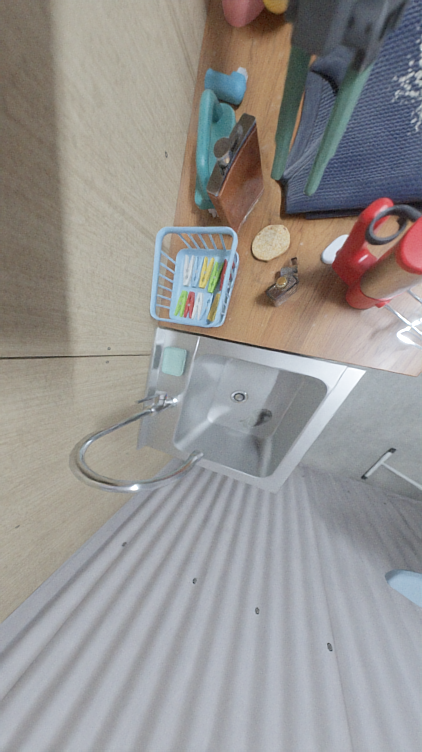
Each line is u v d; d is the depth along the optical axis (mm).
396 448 1244
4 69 168
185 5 262
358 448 1321
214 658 507
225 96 302
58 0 177
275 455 660
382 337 363
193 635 540
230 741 405
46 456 380
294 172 308
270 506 1042
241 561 754
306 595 685
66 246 262
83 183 249
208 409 895
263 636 564
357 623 633
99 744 380
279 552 816
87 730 391
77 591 581
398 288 239
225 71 302
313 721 453
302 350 414
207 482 1122
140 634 527
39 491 402
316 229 336
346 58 249
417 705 502
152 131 294
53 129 207
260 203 347
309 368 450
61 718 400
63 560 600
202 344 511
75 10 187
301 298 380
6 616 480
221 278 399
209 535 826
